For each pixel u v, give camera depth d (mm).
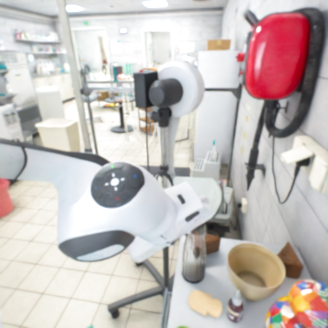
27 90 4123
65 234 312
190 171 3008
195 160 3248
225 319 628
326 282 660
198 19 6665
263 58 825
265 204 1304
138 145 3887
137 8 6399
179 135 4318
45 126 2938
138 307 1412
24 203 2423
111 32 7217
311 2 870
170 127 967
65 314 1381
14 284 1568
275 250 842
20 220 2175
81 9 6338
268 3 1514
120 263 1710
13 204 2367
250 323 618
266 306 658
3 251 1834
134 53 7378
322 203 707
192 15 6646
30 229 2060
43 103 3937
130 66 7488
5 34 5711
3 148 290
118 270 1655
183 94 864
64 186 355
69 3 5642
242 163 2099
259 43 811
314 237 742
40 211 2295
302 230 829
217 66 2659
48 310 1405
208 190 2046
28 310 1407
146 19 6891
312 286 468
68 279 1596
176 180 2212
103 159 397
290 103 1020
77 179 354
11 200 2316
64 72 7316
